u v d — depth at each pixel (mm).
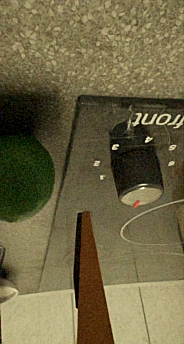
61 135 171
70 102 148
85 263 87
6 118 153
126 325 619
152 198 186
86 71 133
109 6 110
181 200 261
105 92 145
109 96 148
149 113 154
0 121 155
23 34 115
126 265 465
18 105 146
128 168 177
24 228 292
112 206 256
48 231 309
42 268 441
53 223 278
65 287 563
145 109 151
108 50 125
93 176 205
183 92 153
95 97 144
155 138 174
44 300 610
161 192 180
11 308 594
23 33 115
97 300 75
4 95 140
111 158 187
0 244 324
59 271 445
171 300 660
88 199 237
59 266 419
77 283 85
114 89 145
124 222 295
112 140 170
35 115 154
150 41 125
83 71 133
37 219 277
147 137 172
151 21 117
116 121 156
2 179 137
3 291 490
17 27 113
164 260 462
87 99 143
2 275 443
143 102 149
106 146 175
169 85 147
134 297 647
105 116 151
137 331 618
